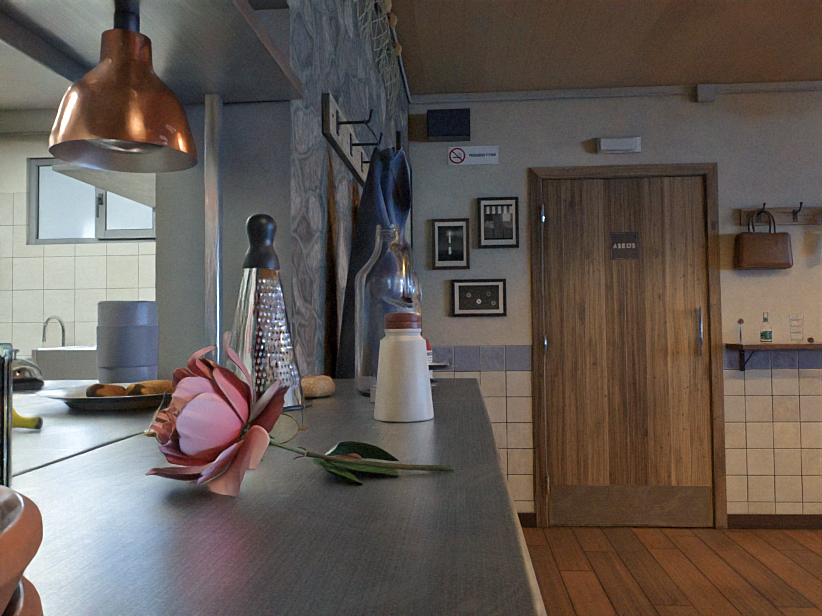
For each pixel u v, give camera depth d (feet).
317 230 4.664
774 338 12.562
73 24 2.923
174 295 3.977
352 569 0.876
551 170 12.937
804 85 12.684
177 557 0.928
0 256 13.746
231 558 0.922
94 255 13.598
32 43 2.994
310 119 4.494
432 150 13.164
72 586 0.827
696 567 10.547
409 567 0.880
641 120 12.886
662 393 12.683
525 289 12.935
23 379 3.599
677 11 9.776
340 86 5.651
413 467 1.446
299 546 0.970
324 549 0.955
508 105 13.085
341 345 4.834
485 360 12.944
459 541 0.983
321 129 4.848
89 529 1.062
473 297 12.944
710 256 12.659
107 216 13.658
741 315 12.621
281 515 1.130
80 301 13.585
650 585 9.852
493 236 12.959
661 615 8.837
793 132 12.668
